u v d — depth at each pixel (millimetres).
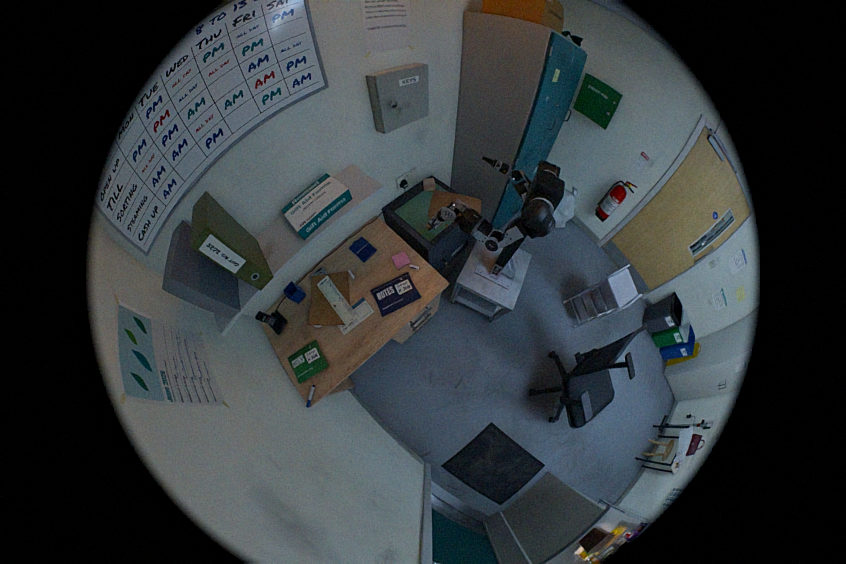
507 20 332
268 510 165
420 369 1532
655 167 813
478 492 1061
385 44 431
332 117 578
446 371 1521
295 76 350
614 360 644
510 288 1274
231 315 541
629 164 1050
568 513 465
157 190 198
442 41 522
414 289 1001
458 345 1597
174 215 309
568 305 1681
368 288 1025
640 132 747
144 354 137
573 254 1888
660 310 1258
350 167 804
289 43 235
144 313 191
